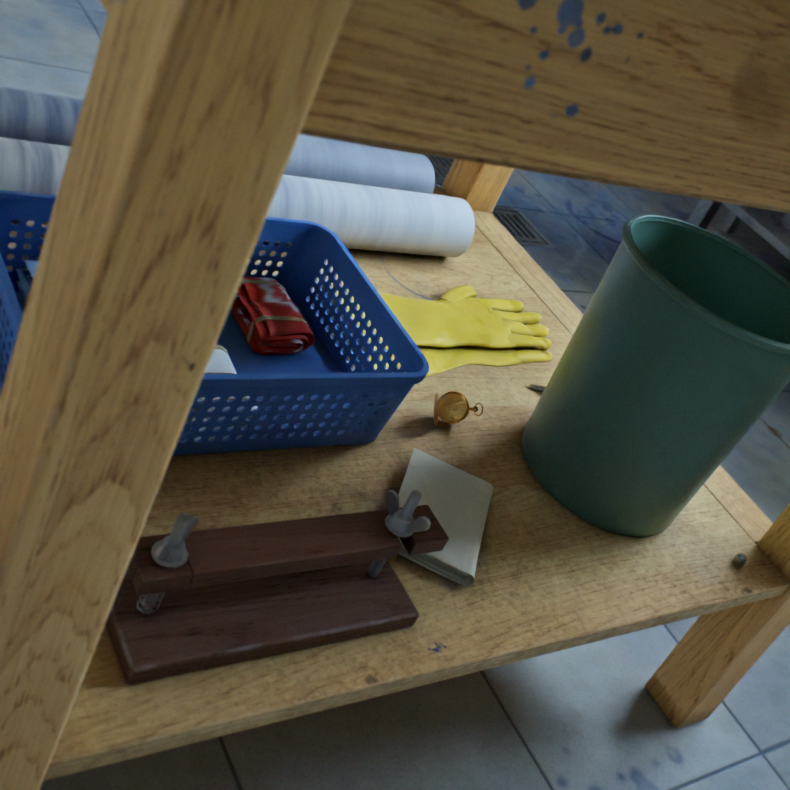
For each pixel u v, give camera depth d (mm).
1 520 456
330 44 367
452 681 1069
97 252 378
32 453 426
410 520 748
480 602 826
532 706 1088
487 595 836
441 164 2249
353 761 941
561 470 972
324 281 1037
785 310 1002
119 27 370
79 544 466
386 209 1193
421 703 1028
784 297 1005
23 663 499
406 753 973
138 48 356
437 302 1171
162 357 420
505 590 851
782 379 904
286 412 842
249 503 807
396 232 1207
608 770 1061
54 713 538
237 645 673
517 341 1179
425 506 785
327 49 368
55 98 1050
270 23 350
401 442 955
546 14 421
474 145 447
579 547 940
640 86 476
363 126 410
